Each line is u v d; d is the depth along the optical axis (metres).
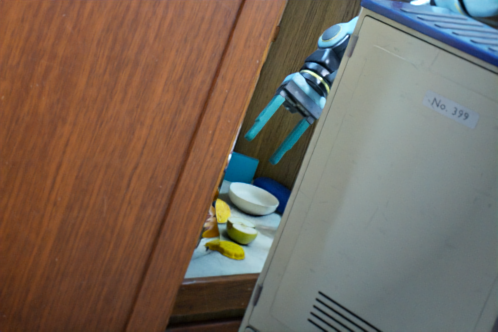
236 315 2.061
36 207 1.222
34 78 1.156
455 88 1.511
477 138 1.487
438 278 1.508
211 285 1.931
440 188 1.515
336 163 1.614
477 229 1.479
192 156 1.346
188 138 1.337
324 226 1.619
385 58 1.577
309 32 2.569
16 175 1.188
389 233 1.556
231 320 2.036
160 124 1.298
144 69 1.250
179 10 1.252
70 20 1.159
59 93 1.185
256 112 2.653
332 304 1.603
